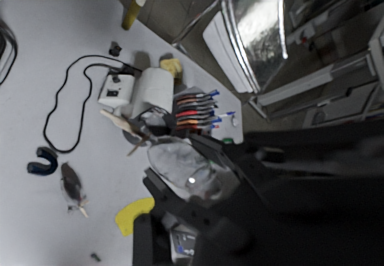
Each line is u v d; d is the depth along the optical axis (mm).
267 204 54
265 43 778
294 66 2751
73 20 390
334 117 3024
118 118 130
